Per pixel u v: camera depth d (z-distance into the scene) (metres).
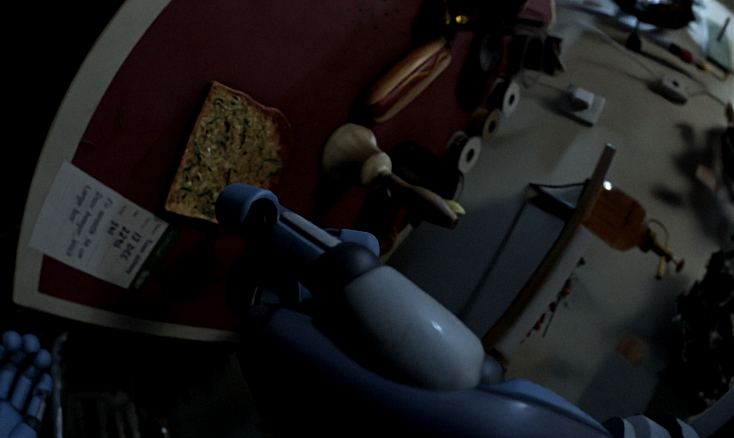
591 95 0.378
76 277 0.185
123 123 0.162
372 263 0.062
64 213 0.156
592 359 0.291
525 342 0.363
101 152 0.160
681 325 0.211
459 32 0.316
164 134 0.190
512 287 0.406
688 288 0.219
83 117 0.137
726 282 0.135
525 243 0.416
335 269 0.060
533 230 0.414
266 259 0.085
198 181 0.213
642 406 0.209
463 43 0.333
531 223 0.420
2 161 0.392
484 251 0.452
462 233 0.486
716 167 0.209
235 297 0.323
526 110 0.484
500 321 0.289
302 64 0.230
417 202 0.241
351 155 0.288
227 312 0.342
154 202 0.213
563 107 0.429
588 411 0.262
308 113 0.264
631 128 0.342
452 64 0.344
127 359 0.560
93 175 0.163
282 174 0.265
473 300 0.435
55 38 0.364
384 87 0.268
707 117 0.224
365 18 0.235
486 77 0.409
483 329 0.408
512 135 0.487
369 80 0.284
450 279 0.470
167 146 0.197
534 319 0.273
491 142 0.509
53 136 0.126
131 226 0.207
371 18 0.239
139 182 0.195
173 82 0.172
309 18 0.206
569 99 0.425
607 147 0.267
